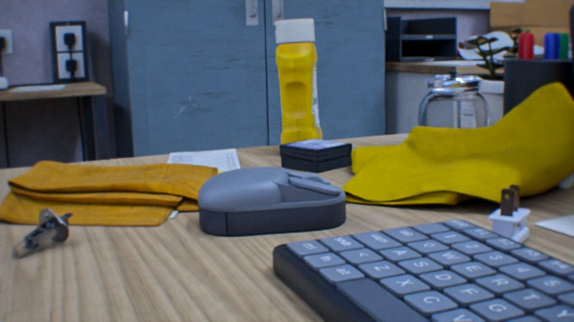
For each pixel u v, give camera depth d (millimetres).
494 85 769
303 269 308
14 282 338
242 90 2095
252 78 2103
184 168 550
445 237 344
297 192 417
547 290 266
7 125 2225
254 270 352
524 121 562
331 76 2207
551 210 454
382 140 797
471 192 449
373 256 317
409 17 2769
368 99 2276
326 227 423
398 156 574
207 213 417
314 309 292
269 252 382
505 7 2848
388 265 304
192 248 392
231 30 2050
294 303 305
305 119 681
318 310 287
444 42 2506
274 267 342
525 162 486
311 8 2142
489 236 343
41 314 296
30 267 361
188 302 309
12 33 2183
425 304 257
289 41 682
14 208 468
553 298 262
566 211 450
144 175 530
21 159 2261
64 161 2320
